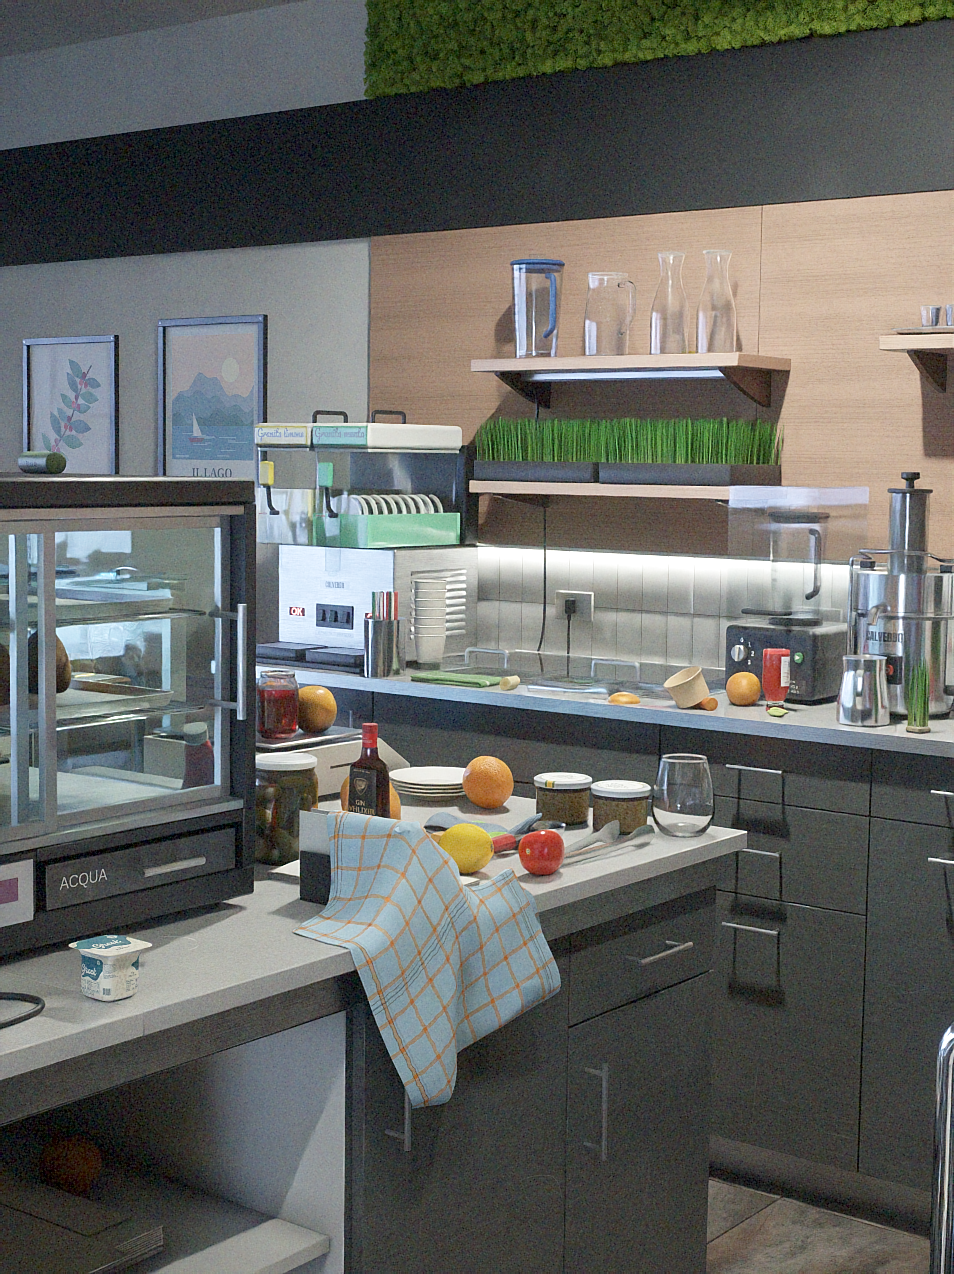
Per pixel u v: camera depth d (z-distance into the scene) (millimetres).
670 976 2601
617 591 4765
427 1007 2083
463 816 2765
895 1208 3814
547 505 4854
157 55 5657
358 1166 2105
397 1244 2158
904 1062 3704
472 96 4916
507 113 4851
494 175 4889
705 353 4260
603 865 2445
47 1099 1708
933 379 4118
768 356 4316
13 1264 1965
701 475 4284
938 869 3633
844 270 4307
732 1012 3938
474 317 4966
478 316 4957
